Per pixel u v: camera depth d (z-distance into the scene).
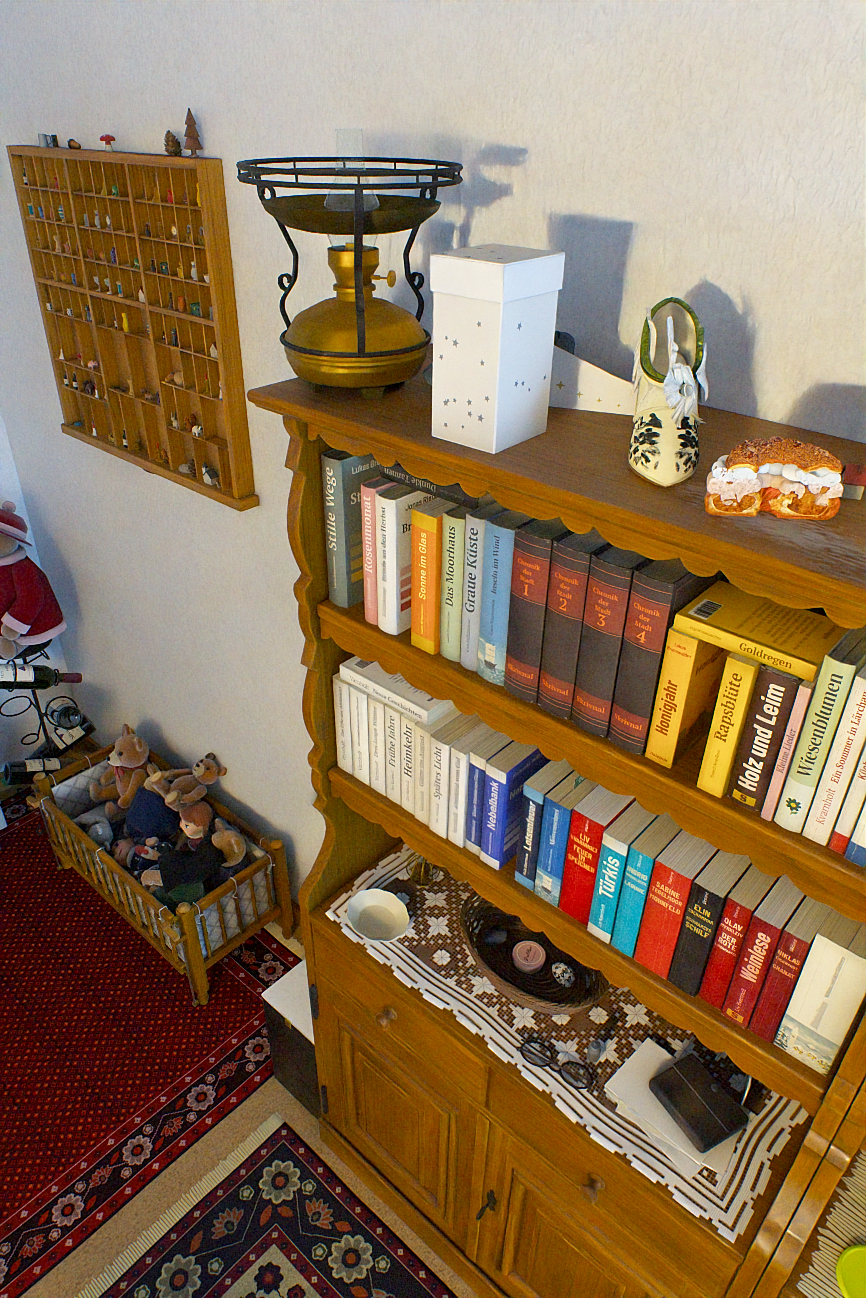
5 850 2.724
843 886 0.853
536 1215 1.411
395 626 1.180
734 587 0.926
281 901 2.354
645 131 0.987
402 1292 1.725
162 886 2.227
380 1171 1.847
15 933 2.454
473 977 1.439
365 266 1.008
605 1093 1.274
